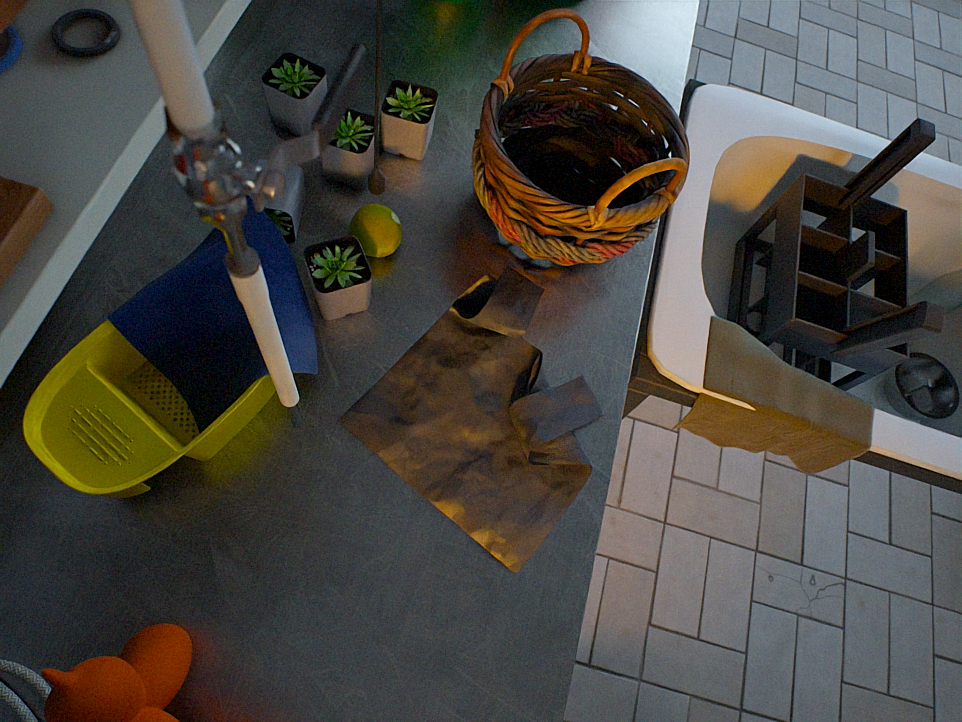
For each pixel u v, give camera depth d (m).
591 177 0.975
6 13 0.184
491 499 0.764
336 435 0.773
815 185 1.127
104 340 0.689
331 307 0.795
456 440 0.790
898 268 1.093
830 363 1.208
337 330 0.826
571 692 1.439
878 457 0.936
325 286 0.763
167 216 0.851
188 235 0.845
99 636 0.653
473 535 0.748
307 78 0.887
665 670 1.489
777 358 0.946
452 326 0.846
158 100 0.397
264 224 0.775
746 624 1.559
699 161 1.079
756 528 1.660
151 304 0.707
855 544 1.686
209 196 0.288
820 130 1.157
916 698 1.552
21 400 0.720
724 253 1.311
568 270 0.917
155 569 0.685
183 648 0.604
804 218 1.295
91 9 0.410
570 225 0.782
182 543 0.700
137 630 0.660
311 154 0.305
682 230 1.015
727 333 0.949
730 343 0.942
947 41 2.625
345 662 0.680
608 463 0.813
